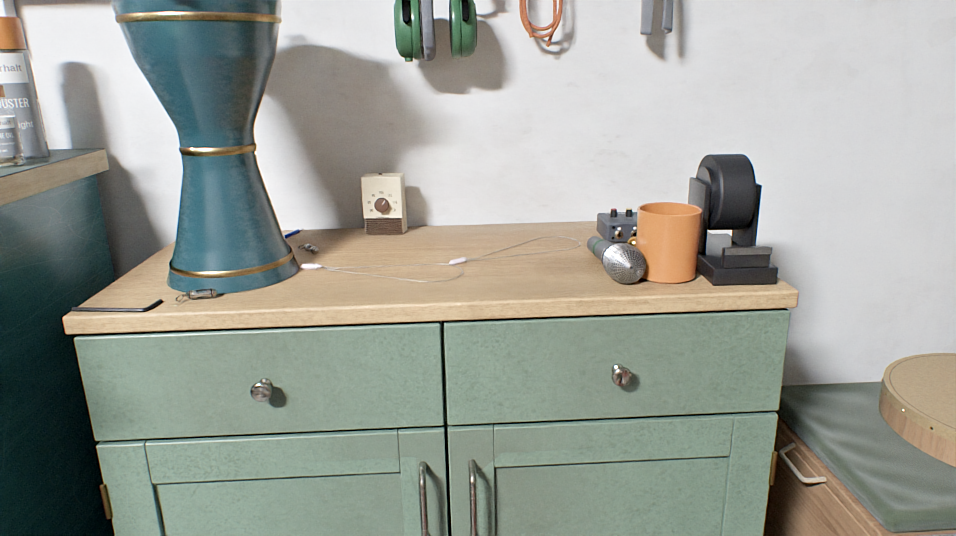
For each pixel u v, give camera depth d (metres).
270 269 0.899
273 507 0.903
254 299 0.846
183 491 0.887
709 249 0.942
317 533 0.919
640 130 1.190
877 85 1.192
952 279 1.311
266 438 0.864
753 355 0.870
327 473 0.884
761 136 1.206
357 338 0.830
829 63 1.175
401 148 1.174
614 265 0.858
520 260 0.988
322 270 0.957
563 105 1.169
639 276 0.864
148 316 0.804
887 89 1.195
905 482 0.993
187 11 0.760
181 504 0.893
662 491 0.932
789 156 1.220
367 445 0.875
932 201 1.261
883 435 1.115
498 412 0.872
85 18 1.084
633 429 0.892
